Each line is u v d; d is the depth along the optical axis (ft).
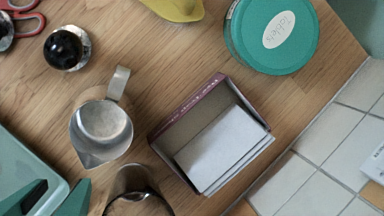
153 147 1.844
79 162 1.937
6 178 1.876
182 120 1.972
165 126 1.848
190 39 1.925
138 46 1.891
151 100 1.944
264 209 1.855
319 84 2.073
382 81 1.834
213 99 1.979
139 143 1.970
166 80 1.940
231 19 1.806
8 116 1.842
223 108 1.995
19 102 1.840
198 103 1.970
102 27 1.848
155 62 1.917
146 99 1.940
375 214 1.287
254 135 1.850
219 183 1.820
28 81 1.832
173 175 2.026
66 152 1.919
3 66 1.798
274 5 1.754
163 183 2.025
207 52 1.949
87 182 0.578
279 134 2.082
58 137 1.900
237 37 1.751
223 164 1.846
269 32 1.771
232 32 1.777
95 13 1.832
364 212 1.339
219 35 1.944
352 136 1.728
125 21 1.861
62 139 1.905
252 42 1.766
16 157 1.868
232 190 2.092
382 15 2.390
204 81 1.970
